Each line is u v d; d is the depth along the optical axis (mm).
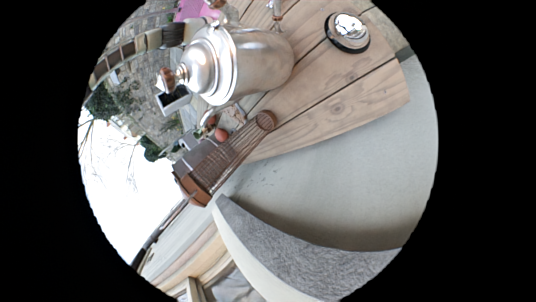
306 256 57
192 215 621
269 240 111
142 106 1914
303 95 185
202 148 461
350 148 188
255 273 62
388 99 68
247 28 59
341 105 147
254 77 90
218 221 270
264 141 357
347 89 122
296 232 131
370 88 88
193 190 115
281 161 432
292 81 178
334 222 98
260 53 74
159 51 1093
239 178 645
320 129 209
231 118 382
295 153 397
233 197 456
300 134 252
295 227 143
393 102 61
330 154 237
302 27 89
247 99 277
